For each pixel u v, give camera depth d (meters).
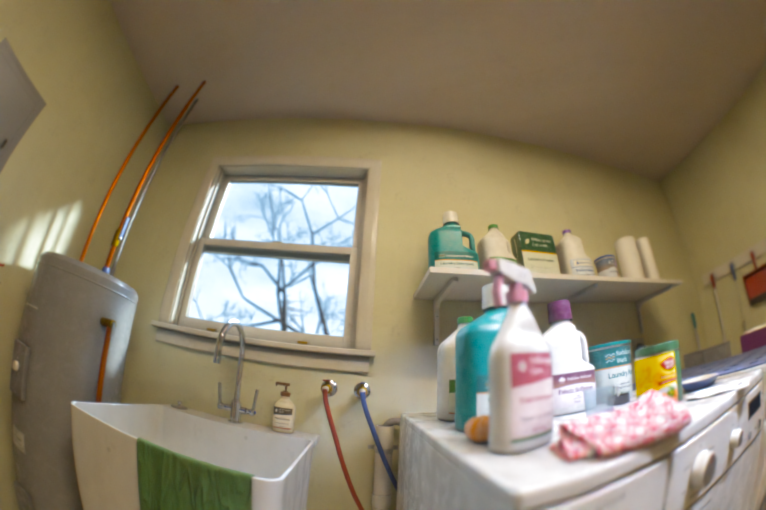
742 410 0.164
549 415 0.310
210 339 0.997
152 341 0.967
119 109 1.014
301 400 0.946
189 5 0.821
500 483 0.195
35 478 0.235
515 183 1.443
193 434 0.727
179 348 0.973
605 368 0.568
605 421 0.234
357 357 1.022
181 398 0.889
